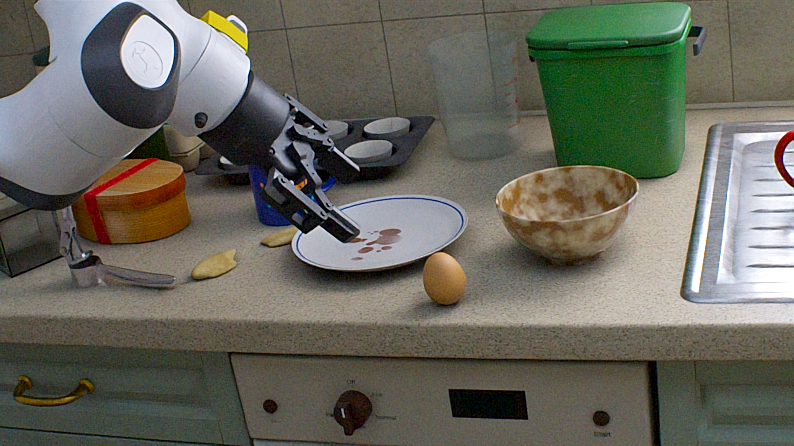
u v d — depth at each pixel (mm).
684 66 1396
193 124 982
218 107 974
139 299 1289
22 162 903
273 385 1251
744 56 1538
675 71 1330
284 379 1243
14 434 1436
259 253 1357
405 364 1188
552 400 1152
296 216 1021
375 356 1203
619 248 1221
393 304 1184
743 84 1554
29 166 904
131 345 1263
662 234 1236
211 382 1295
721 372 1098
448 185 1464
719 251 1171
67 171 904
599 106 1359
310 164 1041
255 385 1259
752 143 1448
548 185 1275
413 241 1306
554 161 1484
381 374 1202
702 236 1207
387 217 1378
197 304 1254
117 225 1439
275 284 1272
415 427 1216
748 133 1464
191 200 1558
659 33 1295
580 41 1323
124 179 1467
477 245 1285
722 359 1054
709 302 1081
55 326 1288
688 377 1111
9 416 1425
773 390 1097
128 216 1430
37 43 1876
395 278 1239
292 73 1756
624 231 1258
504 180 1450
